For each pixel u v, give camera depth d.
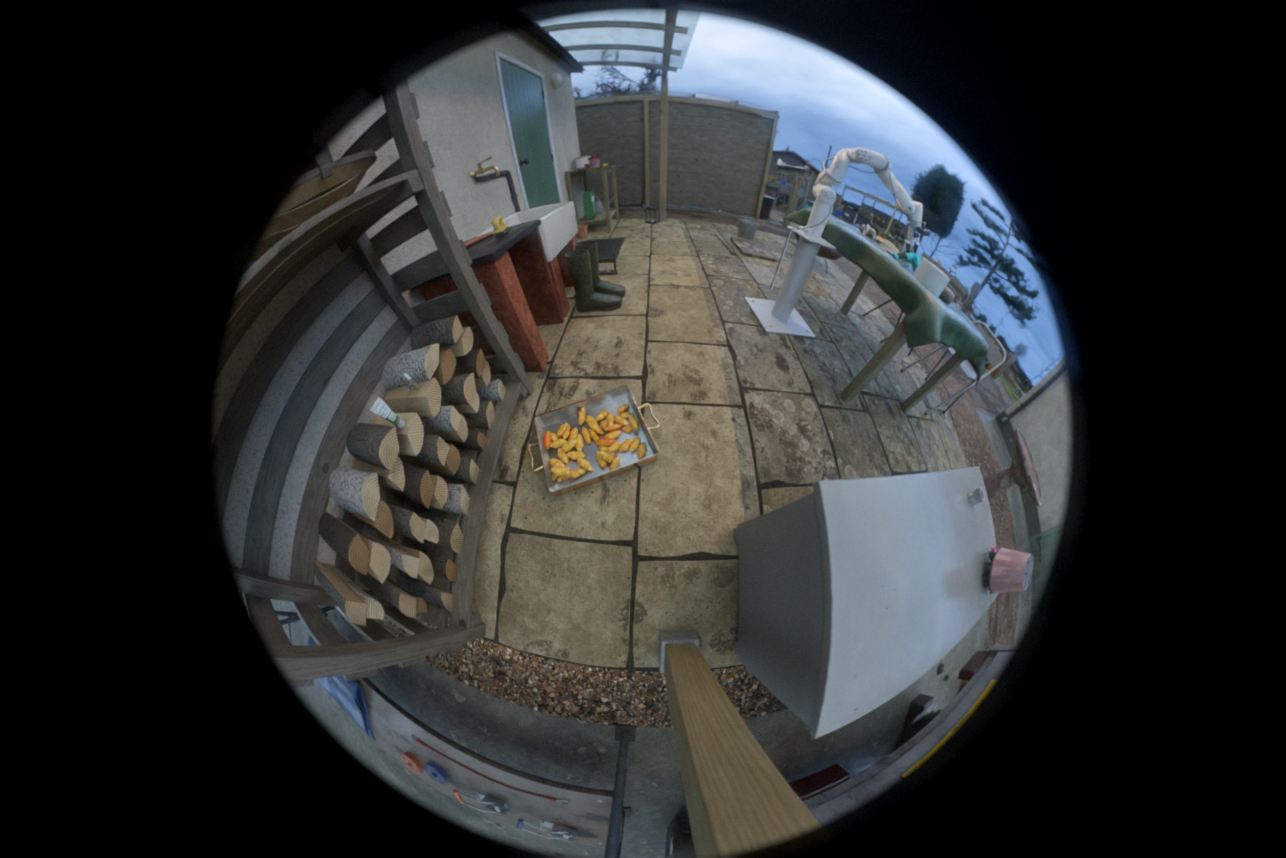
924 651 0.139
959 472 0.307
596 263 1.230
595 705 0.481
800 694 0.220
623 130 1.863
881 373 1.151
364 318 0.418
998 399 1.182
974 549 0.200
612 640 0.603
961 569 0.193
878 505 0.304
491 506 0.814
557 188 1.556
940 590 0.192
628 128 1.830
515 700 0.461
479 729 0.354
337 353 0.344
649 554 0.741
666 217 2.703
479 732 0.345
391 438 0.396
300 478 0.236
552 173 1.361
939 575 0.209
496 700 0.448
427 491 0.527
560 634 0.607
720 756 0.111
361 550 0.276
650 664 0.560
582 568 0.719
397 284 0.485
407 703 0.318
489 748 0.307
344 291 0.305
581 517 0.802
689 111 1.477
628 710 0.474
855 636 0.205
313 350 0.254
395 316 0.560
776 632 0.373
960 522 0.247
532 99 0.546
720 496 0.826
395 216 0.362
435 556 0.562
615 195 2.284
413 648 0.280
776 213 3.956
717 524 0.780
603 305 1.325
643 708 0.478
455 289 0.661
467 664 0.507
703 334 1.240
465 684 0.459
